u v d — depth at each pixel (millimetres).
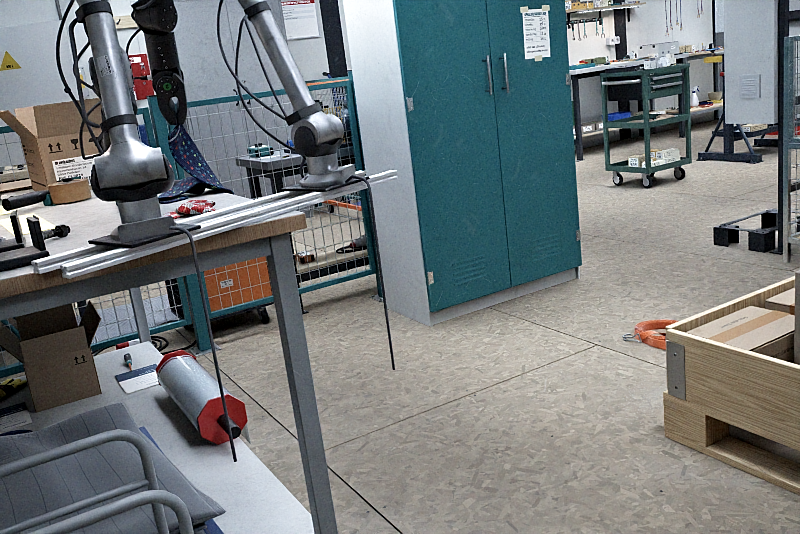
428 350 3123
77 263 1134
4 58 3149
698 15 8971
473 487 2095
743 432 2200
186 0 5570
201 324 3413
